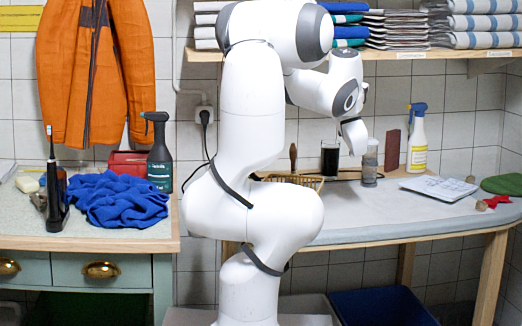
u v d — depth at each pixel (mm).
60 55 1653
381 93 1812
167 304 1213
